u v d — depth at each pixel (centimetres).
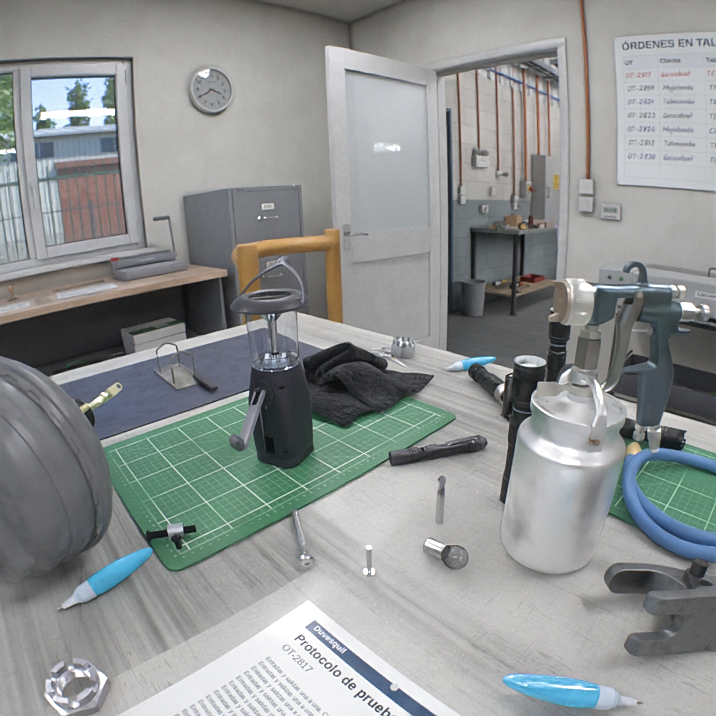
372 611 34.1
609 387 33.5
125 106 226.9
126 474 53.5
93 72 208.6
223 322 240.3
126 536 43.0
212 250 248.3
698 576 27.3
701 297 151.4
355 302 272.7
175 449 59.6
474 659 28.8
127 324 258.1
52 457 30.9
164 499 48.7
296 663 29.4
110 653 29.1
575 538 33.8
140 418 69.1
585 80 200.5
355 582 37.3
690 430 56.0
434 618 32.9
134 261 234.9
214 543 41.9
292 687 27.4
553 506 33.5
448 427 63.4
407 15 269.9
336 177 240.7
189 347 105.0
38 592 34.2
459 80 410.1
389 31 285.3
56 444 31.4
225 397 76.3
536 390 37.5
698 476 45.1
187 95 247.1
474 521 44.1
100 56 206.0
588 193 218.7
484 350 362.1
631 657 26.2
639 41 171.8
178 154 254.3
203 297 253.3
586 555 34.9
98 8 195.3
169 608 34.2
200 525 44.5
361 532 43.7
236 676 28.1
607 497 33.0
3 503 28.4
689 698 21.5
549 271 630.9
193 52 240.9
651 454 46.5
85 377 87.7
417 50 274.1
